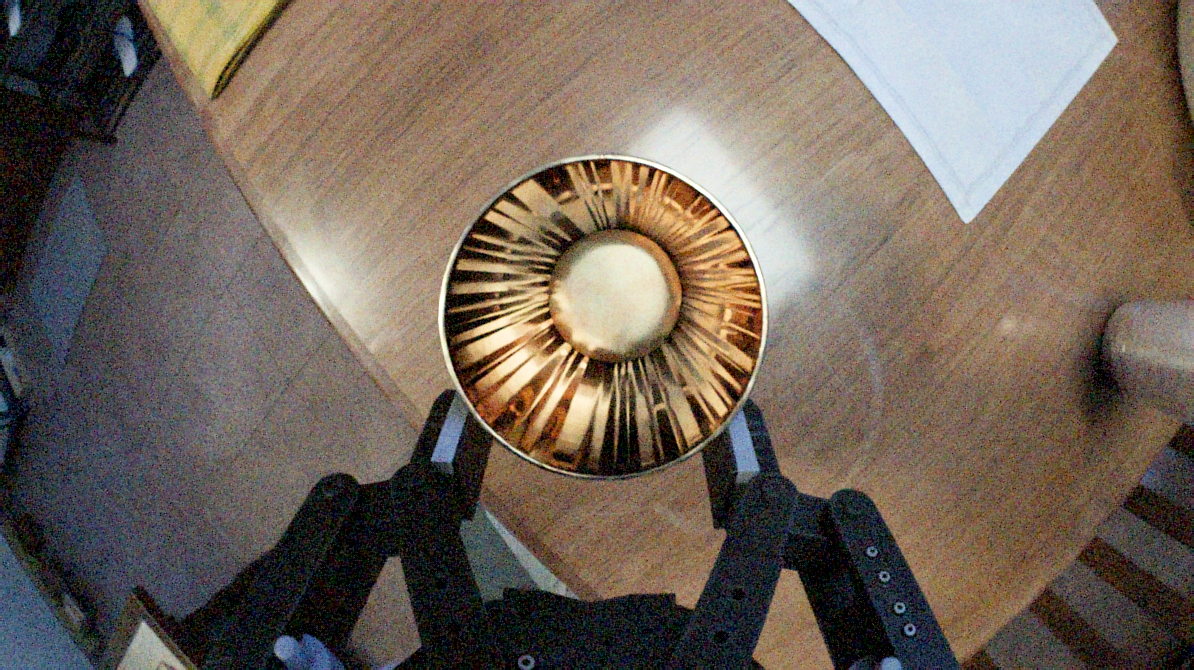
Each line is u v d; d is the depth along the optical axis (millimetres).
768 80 185
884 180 187
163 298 1040
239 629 64
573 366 186
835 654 84
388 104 198
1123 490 193
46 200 1049
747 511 96
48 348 1130
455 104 196
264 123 203
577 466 120
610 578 220
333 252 209
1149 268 174
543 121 195
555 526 218
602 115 193
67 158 1019
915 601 72
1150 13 149
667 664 62
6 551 1238
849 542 87
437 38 192
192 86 204
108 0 686
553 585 672
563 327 202
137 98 970
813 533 95
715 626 69
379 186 203
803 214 192
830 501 96
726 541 85
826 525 95
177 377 1068
